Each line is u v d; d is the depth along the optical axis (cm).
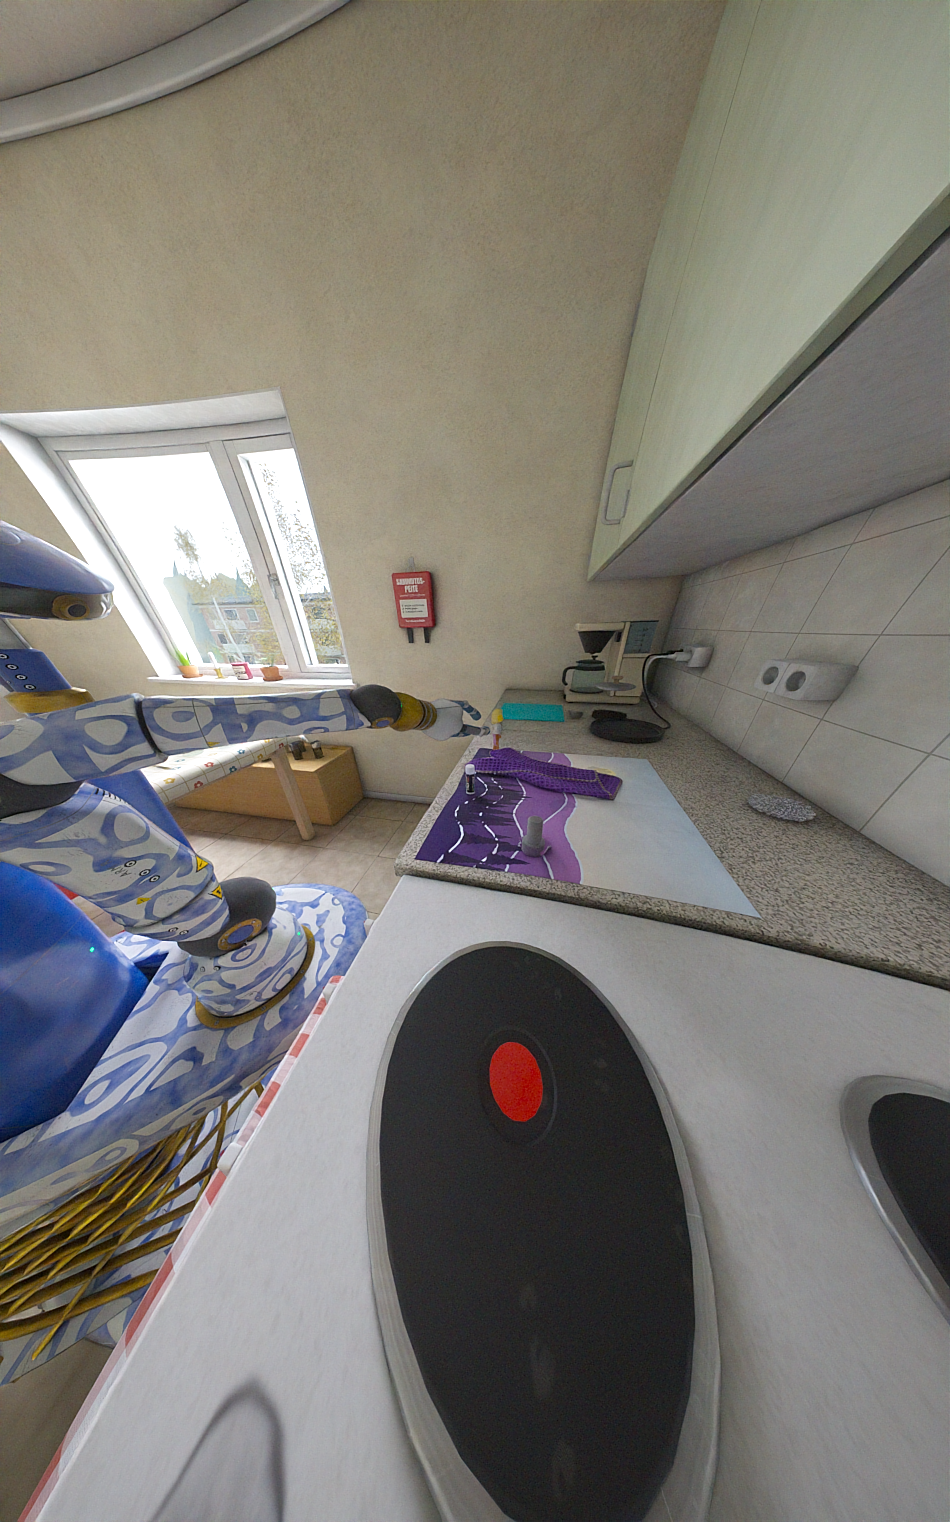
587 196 88.7
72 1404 61.0
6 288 125.6
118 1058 46.6
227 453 140.5
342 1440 16.3
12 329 130.3
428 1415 16.2
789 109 31.1
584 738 84.0
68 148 108.5
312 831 167.7
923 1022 27.5
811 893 36.9
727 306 32.9
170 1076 44.5
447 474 115.6
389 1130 21.3
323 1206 19.8
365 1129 21.8
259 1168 21.0
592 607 124.5
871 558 50.4
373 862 150.8
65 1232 48.4
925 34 19.5
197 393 123.7
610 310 93.4
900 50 20.7
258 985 48.0
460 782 62.1
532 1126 21.3
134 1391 17.4
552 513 113.7
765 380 23.5
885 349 21.7
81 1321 51.3
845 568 53.8
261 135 98.0
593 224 89.7
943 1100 23.7
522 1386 16.3
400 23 88.2
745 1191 20.3
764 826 47.9
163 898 37.5
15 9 97.2
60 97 104.7
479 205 92.6
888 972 31.2
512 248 93.5
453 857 42.4
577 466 106.9
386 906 36.4
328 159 96.3
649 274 83.1
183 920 39.2
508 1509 15.2
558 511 113.1
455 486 116.6
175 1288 18.7
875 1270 19.1
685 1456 15.9
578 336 96.1
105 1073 45.4
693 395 36.4
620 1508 15.2
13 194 115.5
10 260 122.1
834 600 54.5
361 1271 18.5
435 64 88.4
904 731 42.7
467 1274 17.8
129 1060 46.3
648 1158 20.4
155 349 121.4
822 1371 17.3
